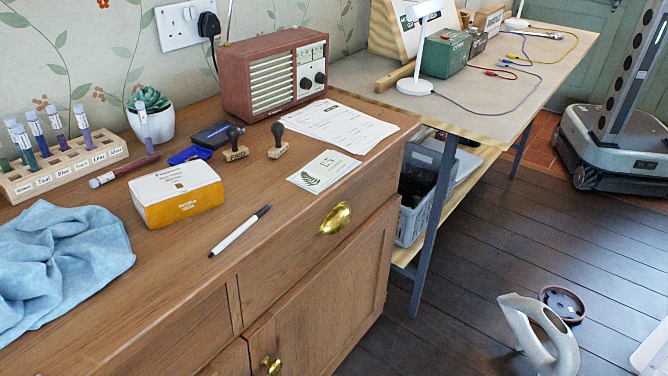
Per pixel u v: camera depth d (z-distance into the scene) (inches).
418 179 69.19
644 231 75.10
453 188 68.95
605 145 78.29
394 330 56.54
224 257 22.64
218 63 33.91
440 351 54.19
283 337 32.06
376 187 37.02
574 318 57.42
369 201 36.93
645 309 60.75
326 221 31.33
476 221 75.73
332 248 34.38
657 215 79.02
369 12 55.64
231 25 38.33
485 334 56.57
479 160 74.47
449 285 63.29
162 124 30.92
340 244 35.02
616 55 98.62
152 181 25.01
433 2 42.19
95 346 18.06
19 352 17.67
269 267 27.61
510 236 72.74
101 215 24.01
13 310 18.32
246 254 22.96
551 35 64.52
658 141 81.05
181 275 21.50
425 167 67.34
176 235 23.88
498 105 43.80
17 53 25.85
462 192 68.14
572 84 107.25
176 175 25.61
